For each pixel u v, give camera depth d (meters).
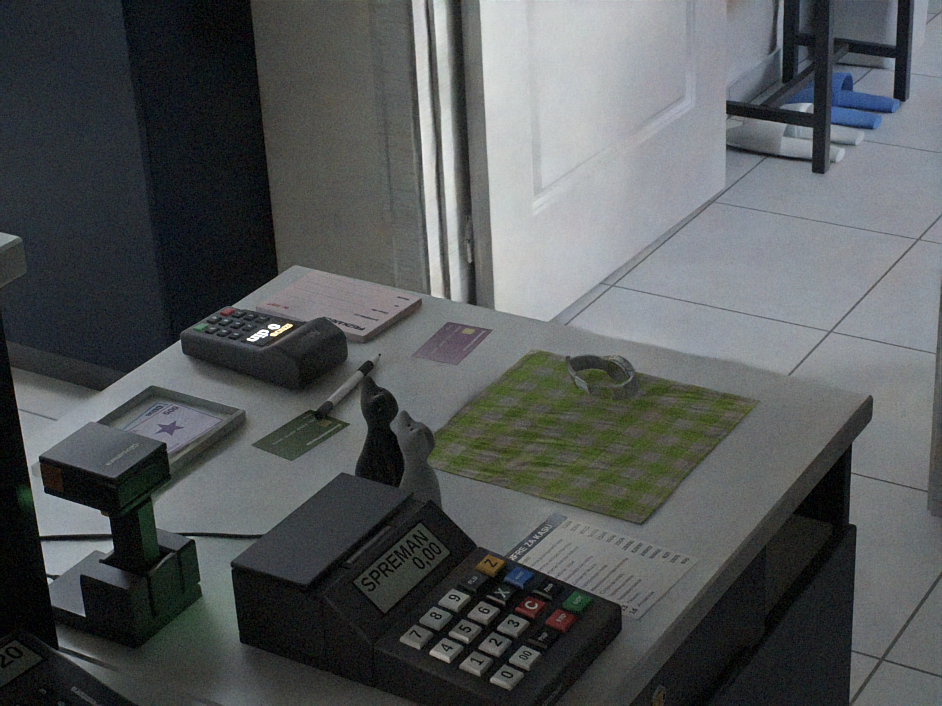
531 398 2.014
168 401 2.040
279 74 3.493
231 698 1.605
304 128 3.514
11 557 1.625
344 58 3.403
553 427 1.961
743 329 3.748
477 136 3.486
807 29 4.999
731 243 4.086
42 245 3.500
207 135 3.414
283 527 1.670
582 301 3.886
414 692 1.575
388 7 3.297
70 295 3.516
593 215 3.858
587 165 3.823
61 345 3.584
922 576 3.010
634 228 4.012
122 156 3.307
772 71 4.860
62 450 1.652
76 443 1.661
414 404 2.017
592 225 3.863
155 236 3.352
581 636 1.603
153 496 1.885
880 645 2.864
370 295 2.223
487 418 1.983
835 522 2.055
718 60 4.163
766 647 1.900
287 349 2.038
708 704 1.773
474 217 3.564
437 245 3.504
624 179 3.931
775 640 1.918
